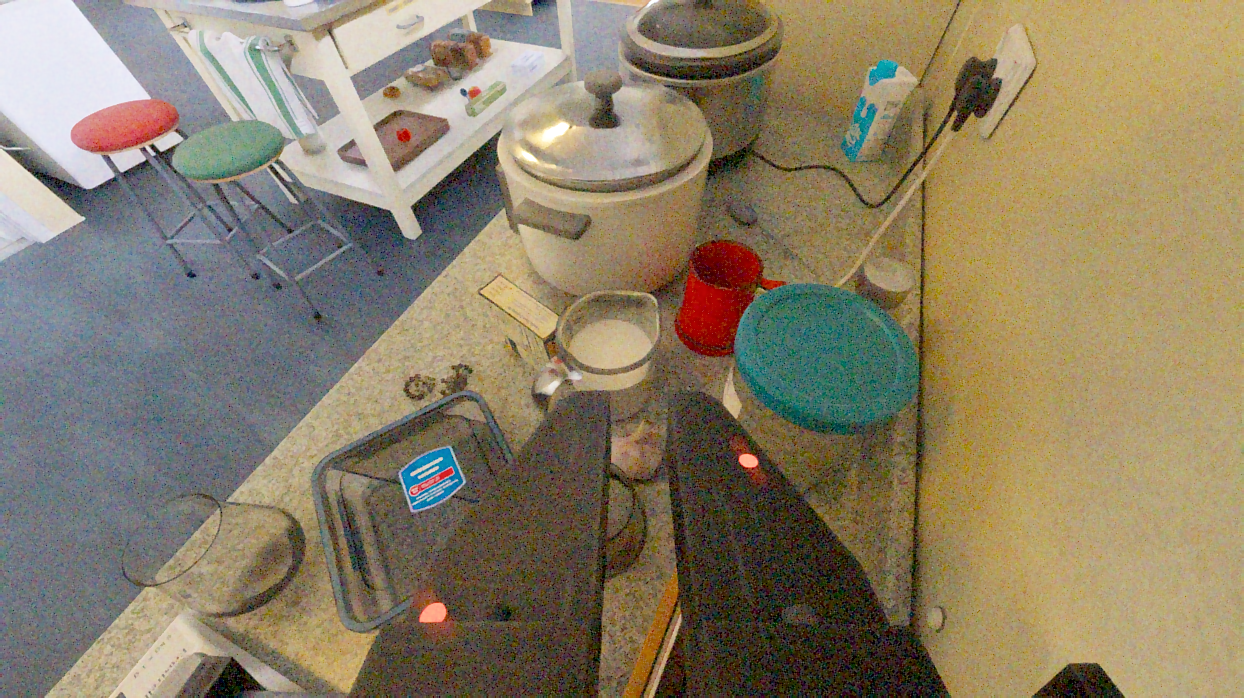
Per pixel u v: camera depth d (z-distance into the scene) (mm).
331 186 1971
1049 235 298
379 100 2383
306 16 1282
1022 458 255
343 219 2138
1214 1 220
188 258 1980
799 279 599
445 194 2254
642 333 443
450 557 87
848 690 62
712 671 64
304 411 1499
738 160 737
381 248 2005
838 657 65
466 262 626
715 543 89
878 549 341
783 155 789
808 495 423
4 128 2064
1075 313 250
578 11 3934
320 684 337
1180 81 227
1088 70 313
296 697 71
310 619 364
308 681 338
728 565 85
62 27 1994
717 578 83
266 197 2258
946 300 427
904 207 591
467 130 2171
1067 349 248
